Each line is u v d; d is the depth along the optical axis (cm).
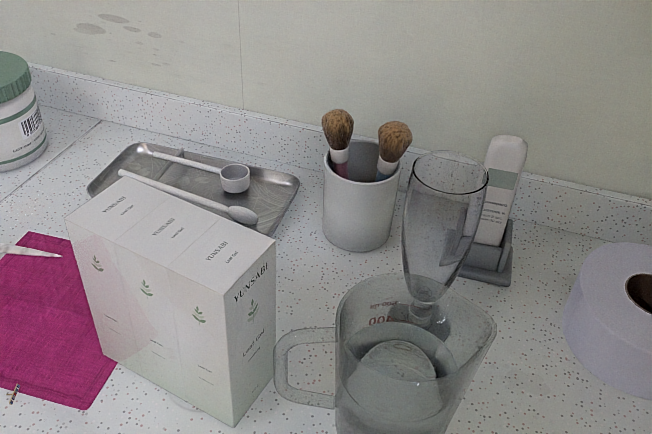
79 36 79.1
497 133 67.5
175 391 51.3
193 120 79.0
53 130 82.3
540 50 60.6
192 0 70.4
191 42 73.9
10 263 62.8
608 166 65.4
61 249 64.6
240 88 75.5
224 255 42.3
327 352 55.9
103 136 81.6
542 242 68.7
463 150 70.2
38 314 57.8
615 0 55.7
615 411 52.4
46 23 79.7
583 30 58.1
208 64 75.0
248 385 49.2
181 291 41.8
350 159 66.9
